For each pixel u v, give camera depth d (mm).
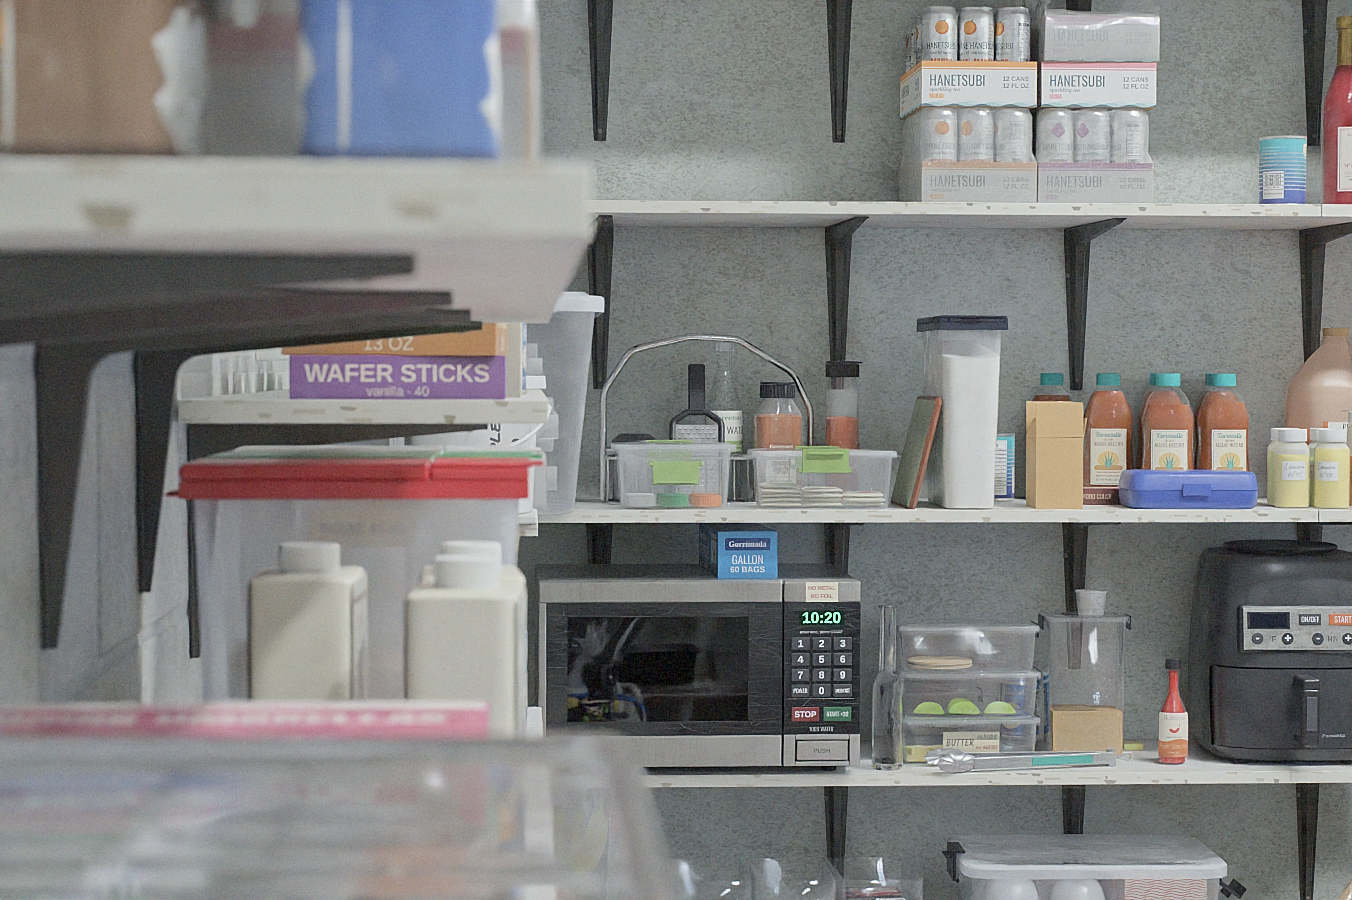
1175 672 4243
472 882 457
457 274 977
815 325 4492
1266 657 4207
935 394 4218
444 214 692
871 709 4516
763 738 4098
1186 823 4553
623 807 527
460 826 509
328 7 843
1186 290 4526
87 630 1715
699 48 4468
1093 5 4503
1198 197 4523
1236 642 4221
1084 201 4234
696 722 4091
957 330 4351
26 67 833
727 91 4473
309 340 1936
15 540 1469
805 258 4488
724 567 4137
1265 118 4526
